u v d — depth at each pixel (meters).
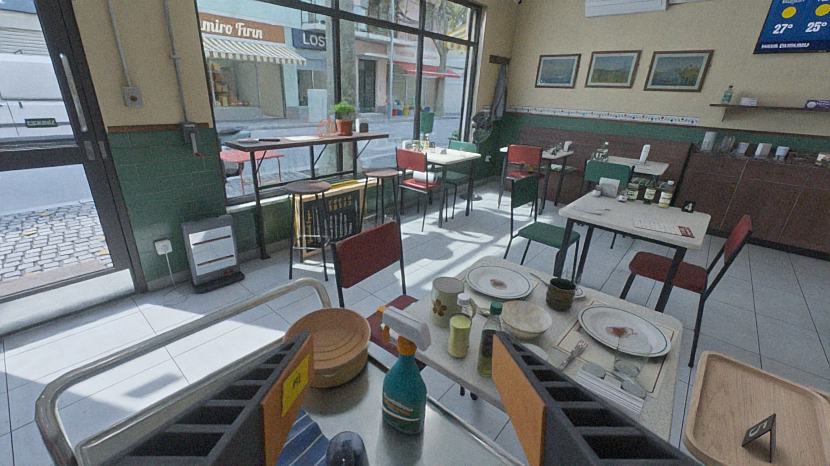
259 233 2.924
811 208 3.338
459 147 4.286
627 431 0.082
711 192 3.795
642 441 0.081
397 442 0.596
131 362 1.841
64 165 1.975
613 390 0.687
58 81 1.868
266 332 2.104
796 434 0.735
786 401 0.816
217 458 0.073
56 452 0.524
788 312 2.525
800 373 1.955
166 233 2.423
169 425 0.083
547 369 0.113
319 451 0.574
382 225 1.569
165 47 2.138
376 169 3.139
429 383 1.786
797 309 2.567
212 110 2.500
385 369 0.744
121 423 0.599
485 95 5.042
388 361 1.919
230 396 0.102
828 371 1.978
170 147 2.301
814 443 0.717
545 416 0.094
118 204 2.193
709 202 3.827
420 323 0.546
